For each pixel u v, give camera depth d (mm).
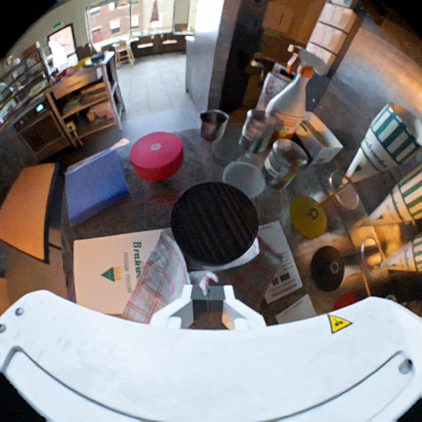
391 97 175
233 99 1900
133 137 1508
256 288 246
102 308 201
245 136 352
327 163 427
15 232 563
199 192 165
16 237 555
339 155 428
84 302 196
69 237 236
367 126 290
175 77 2275
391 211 225
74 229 244
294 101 293
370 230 352
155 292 226
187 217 152
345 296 265
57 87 620
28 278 719
